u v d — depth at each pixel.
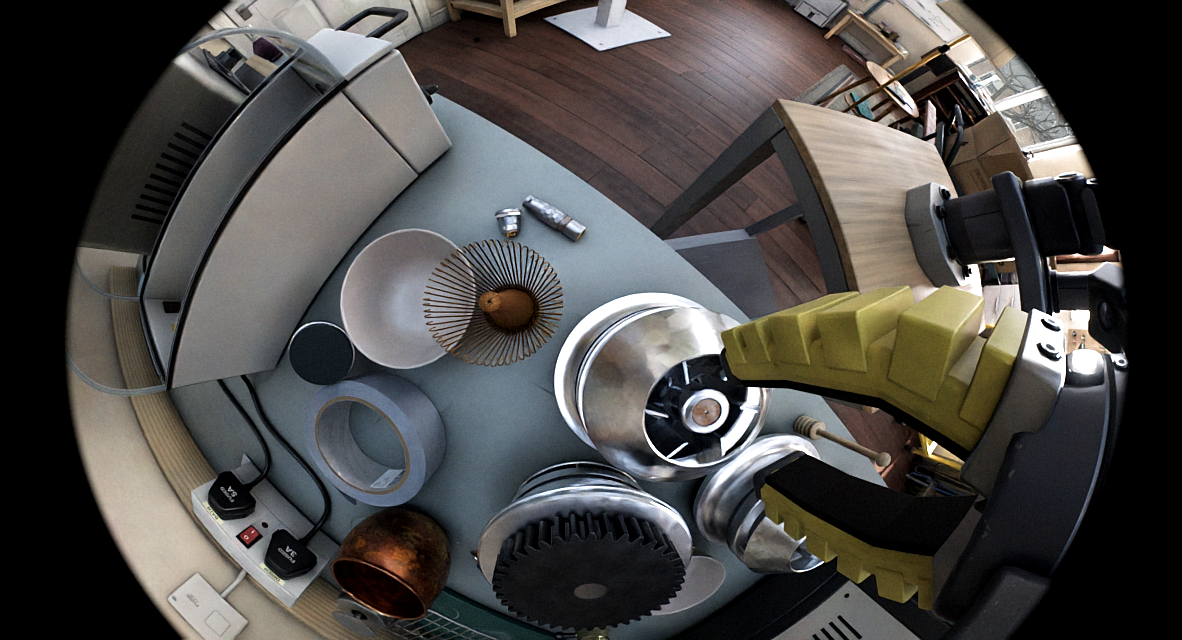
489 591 0.243
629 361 0.136
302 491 0.215
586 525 0.137
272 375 0.207
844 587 0.181
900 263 0.262
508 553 0.130
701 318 0.144
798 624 0.179
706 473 0.151
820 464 0.080
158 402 0.142
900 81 1.084
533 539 0.133
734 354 0.081
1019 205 0.090
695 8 1.061
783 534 0.153
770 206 1.183
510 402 0.234
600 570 0.130
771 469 0.089
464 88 1.003
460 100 1.009
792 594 0.222
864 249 0.254
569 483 0.181
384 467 0.223
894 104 0.746
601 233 0.232
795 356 0.057
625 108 1.089
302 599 0.163
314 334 0.152
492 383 0.231
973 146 0.309
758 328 0.067
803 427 0.248
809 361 0.054
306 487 0.216
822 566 0.226
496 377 0.231
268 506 0.179
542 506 0.146
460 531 0.236
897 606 0.111
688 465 0.131
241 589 0.101
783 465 0.089
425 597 0.146
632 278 0.237
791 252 1.206
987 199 0.139
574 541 0.127
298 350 0.147
